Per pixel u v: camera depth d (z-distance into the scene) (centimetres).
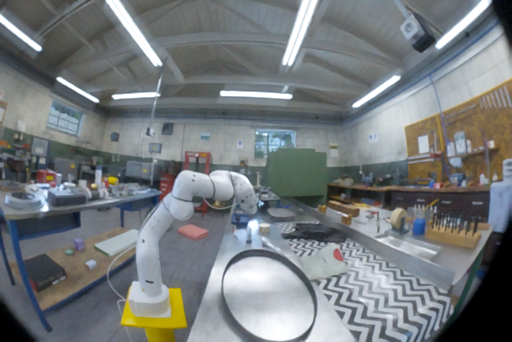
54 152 272.0
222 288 31.5
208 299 28.1
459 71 74.6
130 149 465.5
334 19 214.8
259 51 387.8
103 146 472.8
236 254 52.3
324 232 63.9
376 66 254.4
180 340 45.5
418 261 18.9
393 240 43.8
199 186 48.0
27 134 184.0
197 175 49.7
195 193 47.8
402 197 156.9
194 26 342.3
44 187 67.1
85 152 395.6
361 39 209.8
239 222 93.8
